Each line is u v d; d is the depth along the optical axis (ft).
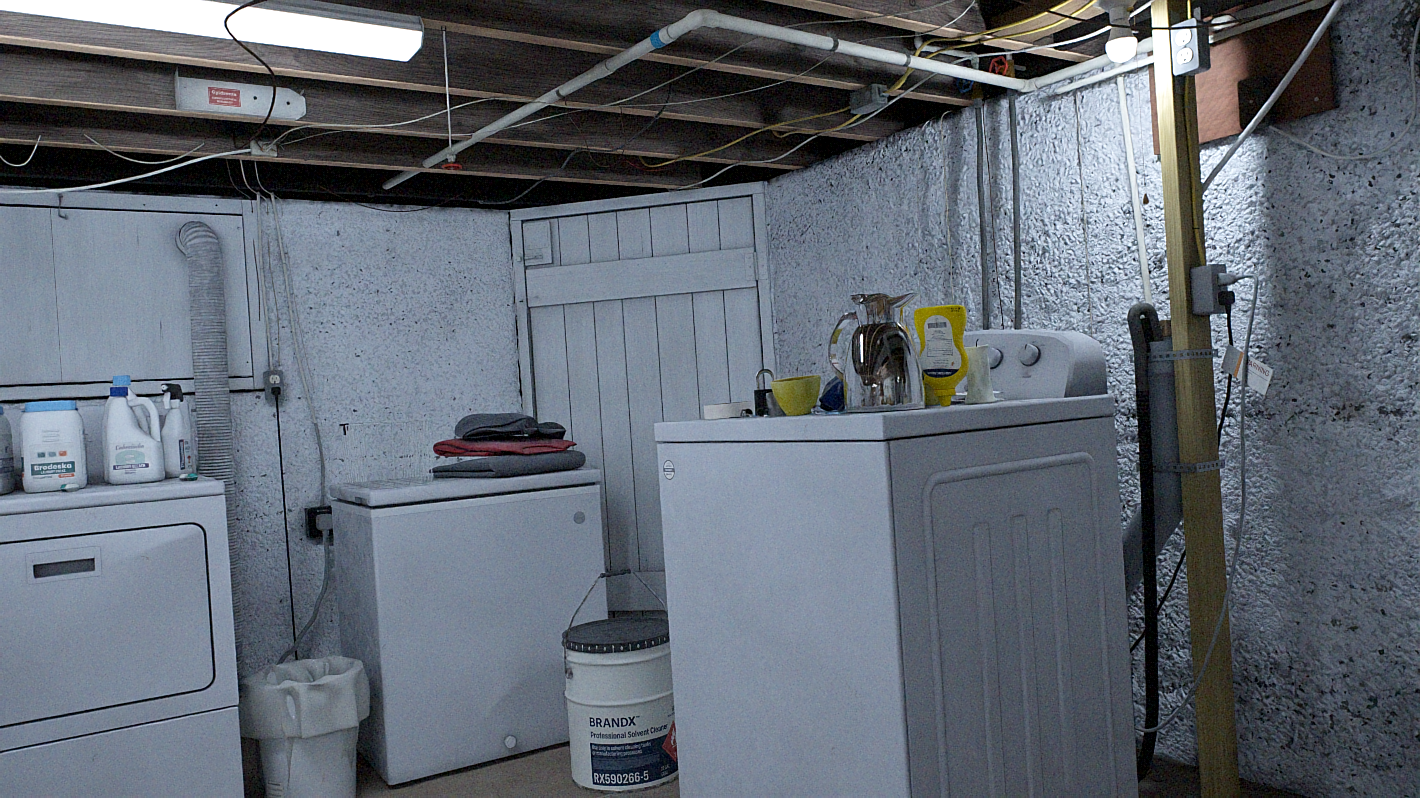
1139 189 8.285
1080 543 6.580
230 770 8.174
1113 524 6.809
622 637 9.248
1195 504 7.071
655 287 12.829
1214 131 7.643
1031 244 9.201
